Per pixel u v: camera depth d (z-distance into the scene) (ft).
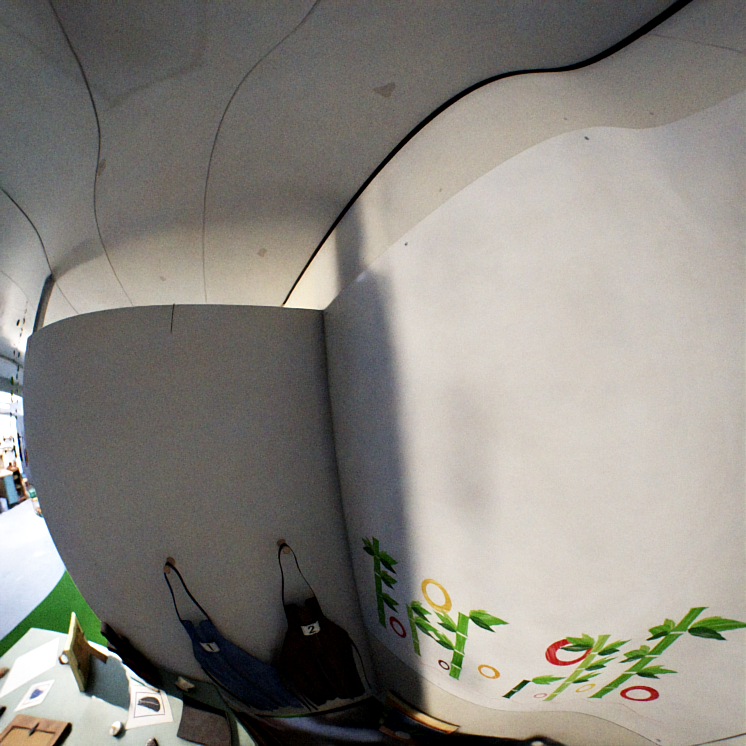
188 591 1.483
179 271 2.503
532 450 0.945
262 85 0.593
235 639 1.660
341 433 2.465
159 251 1.978
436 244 1.306
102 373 1.437
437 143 1.171
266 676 1.508
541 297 0.868
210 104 0.556
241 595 1.873
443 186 1.214
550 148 0.620
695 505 0.258
